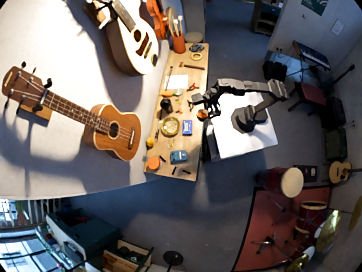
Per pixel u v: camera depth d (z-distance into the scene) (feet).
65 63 0.882
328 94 4.416
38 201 4.898
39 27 0.386
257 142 2.803
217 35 7.470
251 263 4.020
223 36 7.377
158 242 5.135
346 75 2.675
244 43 6.991
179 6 4.101
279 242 4.037
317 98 3.846
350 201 2.015
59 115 0.966
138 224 5.496
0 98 0.262
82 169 1.342
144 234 5.326
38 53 0.523
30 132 0.638
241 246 4.463
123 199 5.909
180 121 3.353
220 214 5.084
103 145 1.248
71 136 1.160
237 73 6.511
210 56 7.053
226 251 4.528
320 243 1.205
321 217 2.376
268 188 3.750
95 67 1.332
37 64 0.561
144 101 2.897
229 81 1.601
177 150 3.106
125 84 2.079
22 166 0.538
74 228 3.780
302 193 4.447
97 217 5.864
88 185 1.436
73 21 0.731
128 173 2.512
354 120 2.565
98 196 6.150
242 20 7.689
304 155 4.889
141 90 2.679
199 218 5.187
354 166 2.393
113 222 5.679
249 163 5.398
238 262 4.199
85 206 6.130
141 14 1.910
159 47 3.162
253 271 3.821
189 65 3.642
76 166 1.244
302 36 3.408
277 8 4.184
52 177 0.888
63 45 0.767
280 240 4.058
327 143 4.444
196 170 3.015
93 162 1.546
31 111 0.600
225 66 6.728
